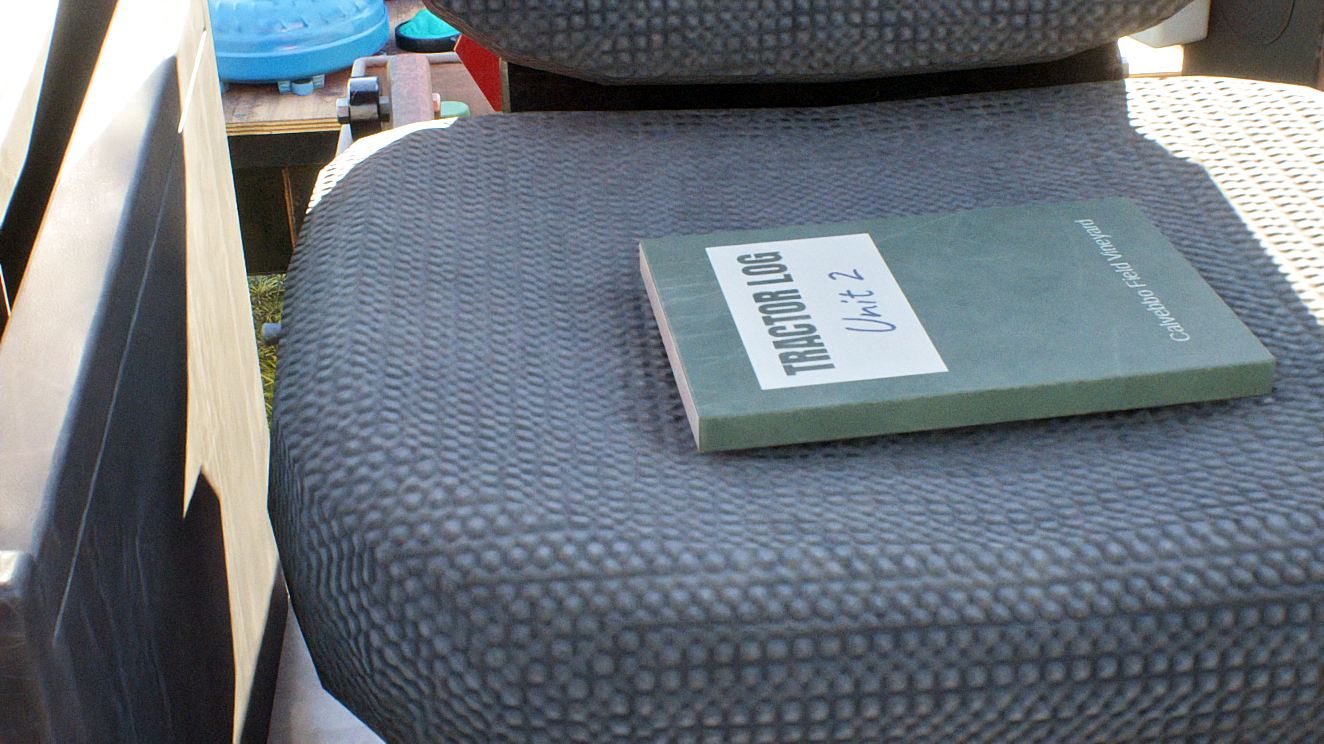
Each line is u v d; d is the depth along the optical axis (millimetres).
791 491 576
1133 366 601
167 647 594
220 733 676
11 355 519
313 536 562
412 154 775
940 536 547
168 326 627
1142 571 536
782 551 538
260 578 787
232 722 701
